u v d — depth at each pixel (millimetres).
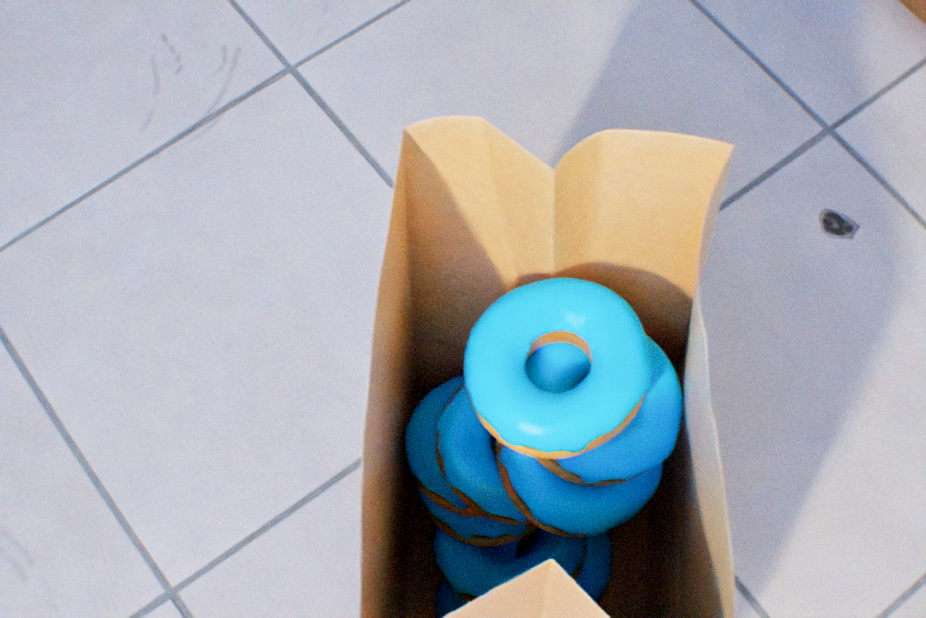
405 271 739
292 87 1182
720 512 579
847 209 1124
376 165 1147
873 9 1220
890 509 1006
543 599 592
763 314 1081
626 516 749
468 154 673
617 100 1174
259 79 1186
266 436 1038
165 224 1121
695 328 629
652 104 1172
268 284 1096
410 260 771
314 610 977
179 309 1086
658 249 738
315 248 1110
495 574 842
